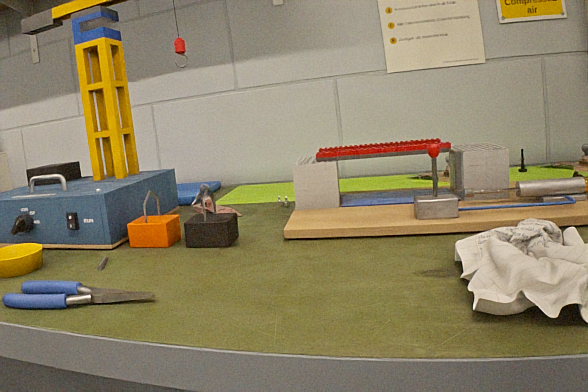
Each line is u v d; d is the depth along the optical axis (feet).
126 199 2.132
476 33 2.413
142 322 1.184
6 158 4.085
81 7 2.497
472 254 1.104
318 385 0.875
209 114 3.403
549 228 0.971
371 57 2.779
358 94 2.867
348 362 0.837
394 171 2.841
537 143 2.343
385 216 1.678
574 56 2.124
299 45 2.993
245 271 1.468
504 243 0.989
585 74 2.107
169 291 1.390
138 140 3.729
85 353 1.161
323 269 1.360
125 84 2.597
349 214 1.808
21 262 1.764
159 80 3.544
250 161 3.319
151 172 2.627
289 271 1.397
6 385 1.583
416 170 2.768
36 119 4.194
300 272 1.371
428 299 1.003
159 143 3.645
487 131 2.496
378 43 2.739
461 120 2.569
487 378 0.704
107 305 1.342
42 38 4.001
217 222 1.782
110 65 2.451
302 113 3.075
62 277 1.687
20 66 4.177
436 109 2.637
